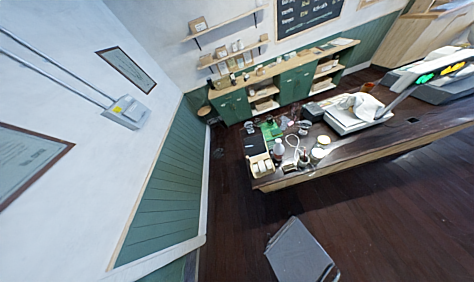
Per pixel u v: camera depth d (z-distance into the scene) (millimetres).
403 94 558
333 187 1328
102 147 752
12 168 461
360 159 1055
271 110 2492
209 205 1582
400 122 758
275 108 2471
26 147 504
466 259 836
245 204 1467
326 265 671
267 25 1571
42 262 459
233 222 1378
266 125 1075
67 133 632
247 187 1596
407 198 1111
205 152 2081
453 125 665
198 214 1379
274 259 742
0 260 396
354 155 707
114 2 1139
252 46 1582
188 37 1331
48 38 685
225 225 1380
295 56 1921
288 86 2012
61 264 494
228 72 1939
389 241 980
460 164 1161
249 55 1807
